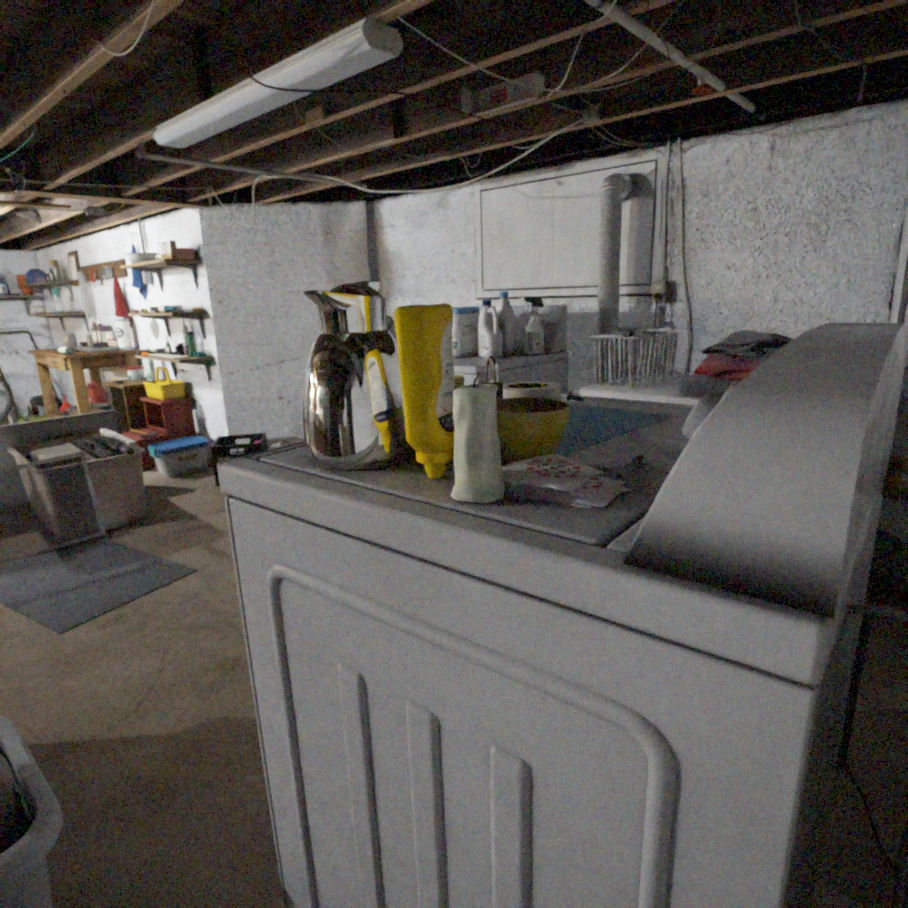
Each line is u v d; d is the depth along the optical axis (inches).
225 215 156.25
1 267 251.04
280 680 30.61
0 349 255.25
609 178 107.56
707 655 16.00
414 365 23.63
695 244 106.91
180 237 165.29
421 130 94.61
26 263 257.34
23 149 124.06
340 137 107.47
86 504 124.55
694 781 16.96
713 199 103.13
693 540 16.01
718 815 16.72
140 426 188.28
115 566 109.42
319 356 27.46
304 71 61.98
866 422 13.84
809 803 18.98
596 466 27.05
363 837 28.99
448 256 146.19
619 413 38.57
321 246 161.28
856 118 87.47
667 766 17.22
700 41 65.51
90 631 88.44
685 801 17.30
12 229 205.11
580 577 17.76
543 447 26.32
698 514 15.76
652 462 27.69
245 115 74.87
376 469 27.97
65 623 90.04
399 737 25.58
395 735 25.73
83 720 69.29
